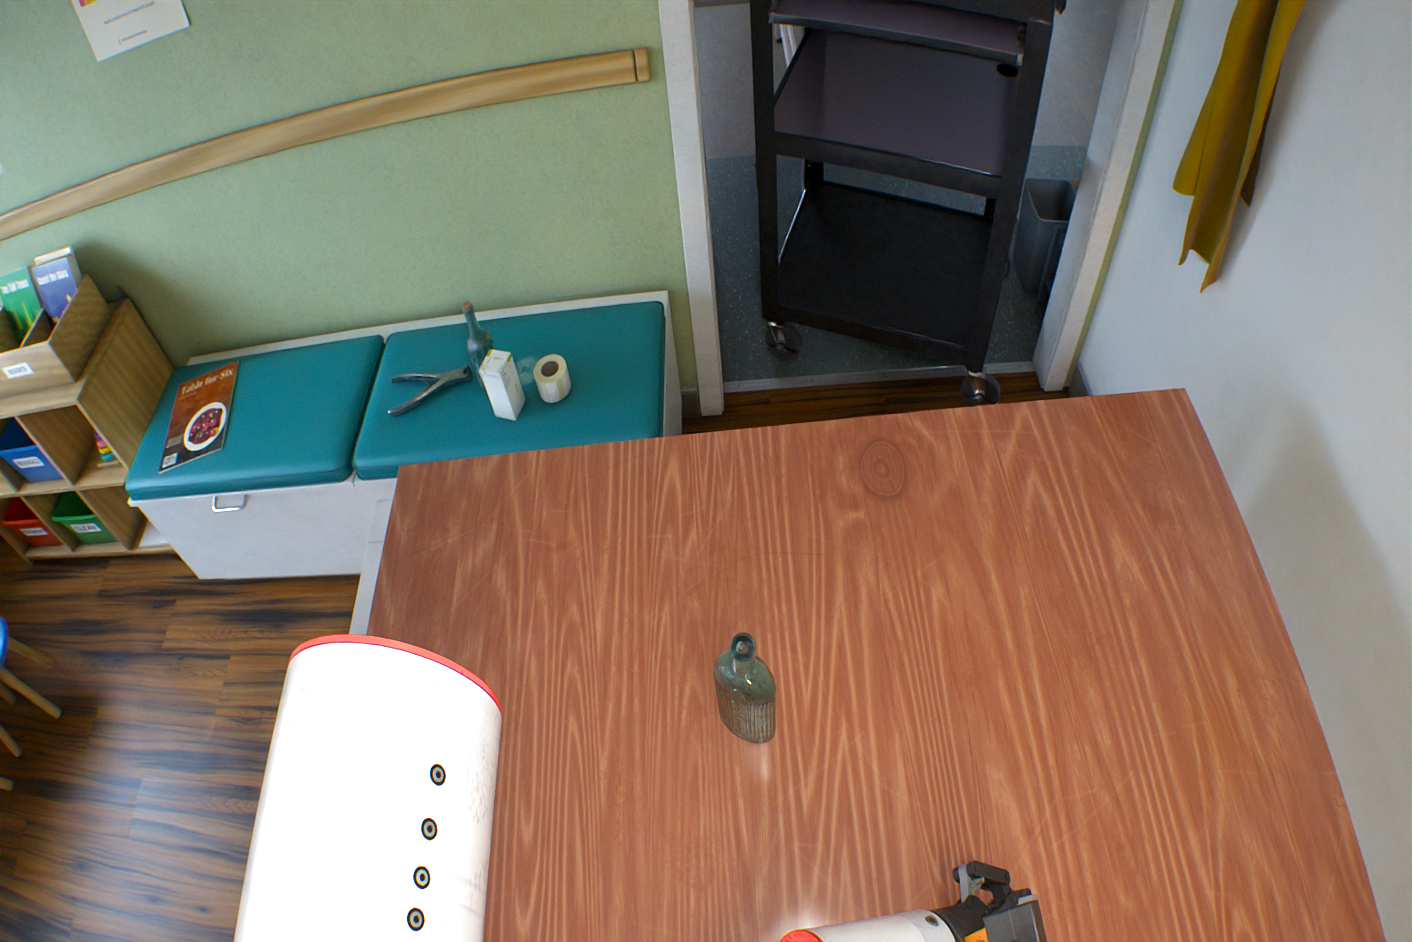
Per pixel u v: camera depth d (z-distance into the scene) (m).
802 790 0.815
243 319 1.859
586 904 0.762
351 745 0.287
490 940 0.743
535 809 0.822
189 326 1.858
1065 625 0.891
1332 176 0.976
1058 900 0.719
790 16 1.488
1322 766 0.745
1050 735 0.819
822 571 0.964
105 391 1.651
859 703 0.865
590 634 0.940
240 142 1.480
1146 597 0.899
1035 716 0.833
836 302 2.123
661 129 1.571
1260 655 0.835
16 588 2.030
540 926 0.751
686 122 1.549
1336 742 1.021
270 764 0.294
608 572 0.987
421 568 1.009
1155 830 0.742
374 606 0.981
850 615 0.927
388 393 1.677
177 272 1.726
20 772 1.664
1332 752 1.029
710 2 2.159
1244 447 1.300
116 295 1.753
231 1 1.270
